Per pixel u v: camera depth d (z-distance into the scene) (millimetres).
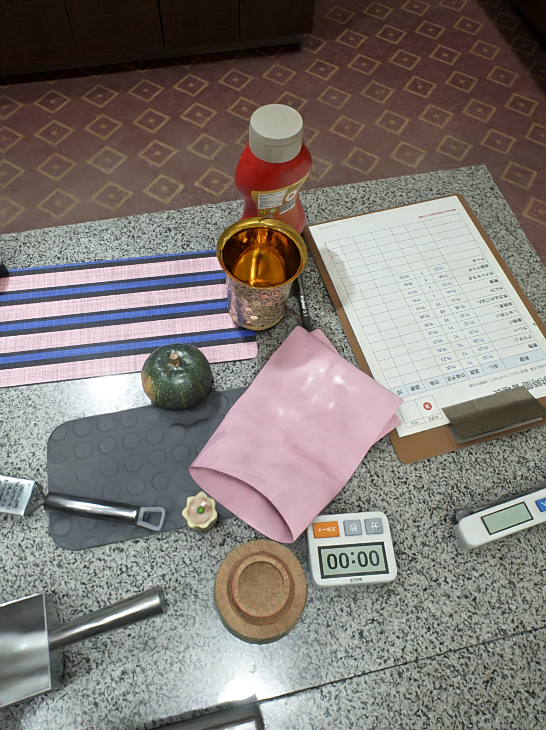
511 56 2290
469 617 488
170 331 622
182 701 453
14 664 461
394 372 600
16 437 559
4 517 521
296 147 535
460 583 502
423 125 2071
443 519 529
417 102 2135
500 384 596
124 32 2028
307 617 485
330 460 551
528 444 568
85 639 441
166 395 539
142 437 559
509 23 2405
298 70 2214
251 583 429
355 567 488
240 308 577
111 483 536
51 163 1932
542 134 2062
